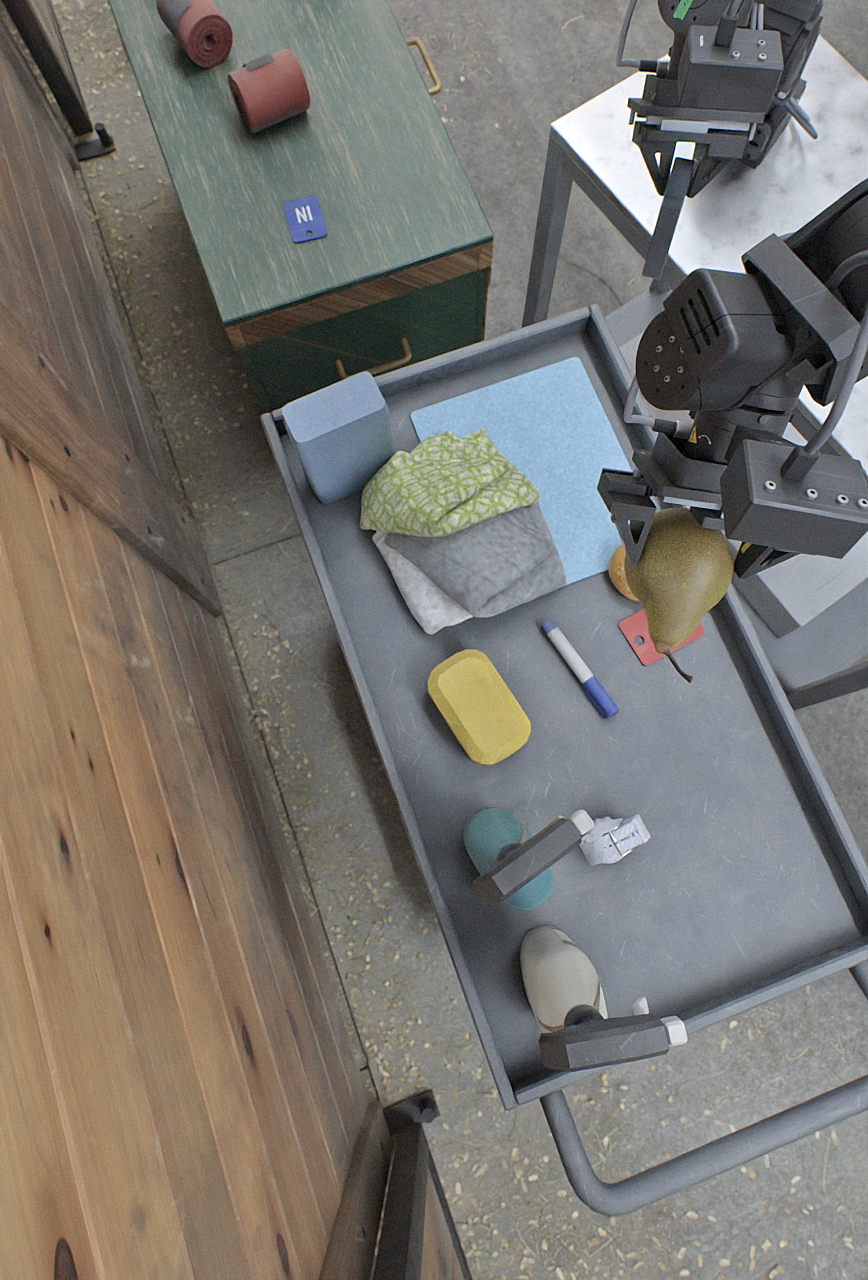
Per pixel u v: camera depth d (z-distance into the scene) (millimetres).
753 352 406
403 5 2157
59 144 1953
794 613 1426
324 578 906
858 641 1518
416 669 917
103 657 982
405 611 933
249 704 1713
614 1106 1531
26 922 610
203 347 1915
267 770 1680
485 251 1375
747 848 869
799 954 844
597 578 941
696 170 689
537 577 899
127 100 2085
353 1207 1113
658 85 637
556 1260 1472
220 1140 813
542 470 969
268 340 1402
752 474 392
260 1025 1063
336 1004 1551
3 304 1028
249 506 1819
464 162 2037
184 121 1399
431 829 875
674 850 869
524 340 986
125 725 972
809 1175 1503
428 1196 1334
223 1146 815
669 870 864
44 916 638
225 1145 820
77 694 861
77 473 1078
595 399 991
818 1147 1514
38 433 981
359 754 1688
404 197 1362
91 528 1119
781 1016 1567
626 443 982
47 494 995
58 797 734
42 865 663
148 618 1234
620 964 842
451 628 928
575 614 931
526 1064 820
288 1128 1026
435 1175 1433
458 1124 1524
